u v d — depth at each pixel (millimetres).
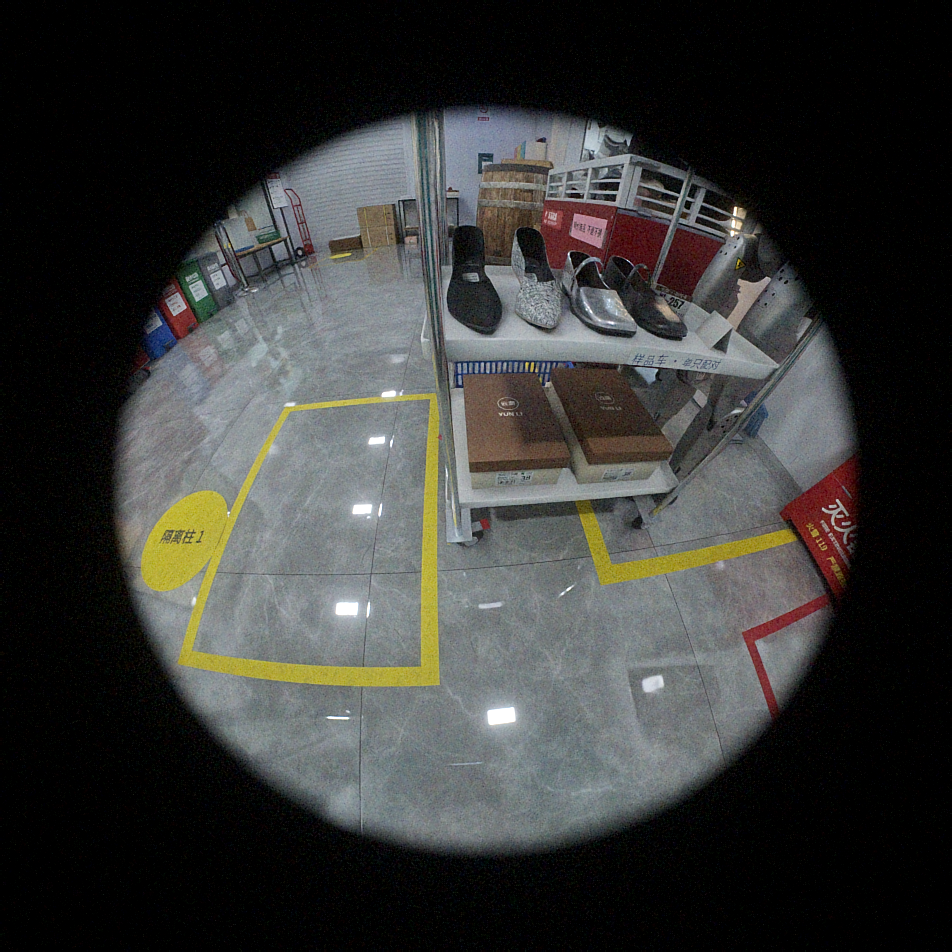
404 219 3901
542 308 327
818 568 638
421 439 928
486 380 649
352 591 609
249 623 534
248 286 2571
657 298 368
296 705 444
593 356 286
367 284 2206
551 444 520
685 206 644
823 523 607
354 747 411
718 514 772
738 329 394
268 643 514
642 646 546
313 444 904
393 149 2989
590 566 669
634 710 464
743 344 360
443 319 229
